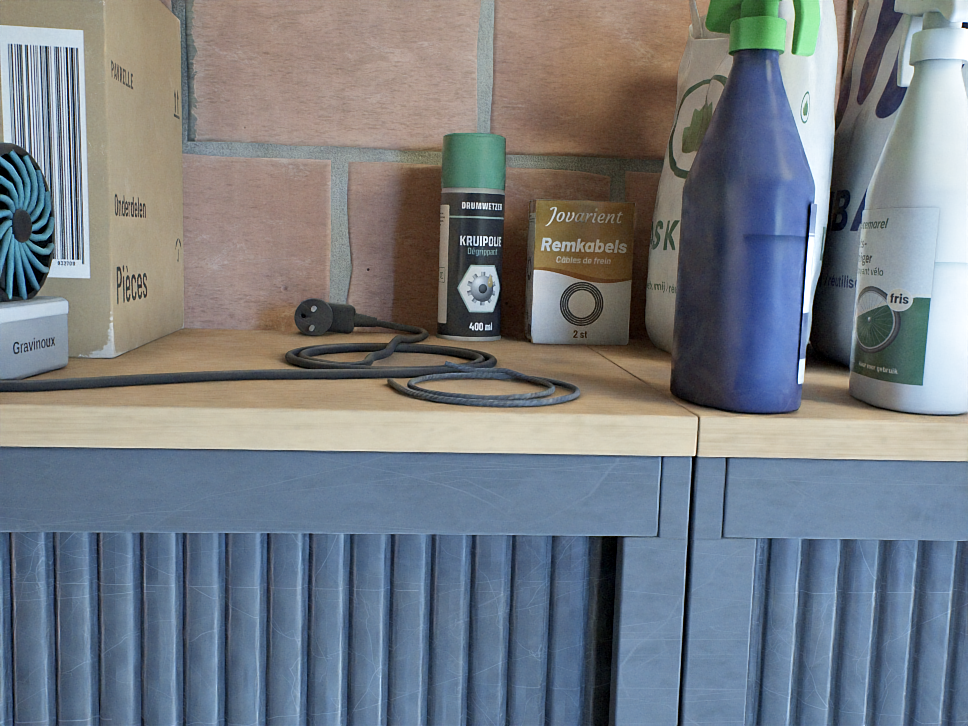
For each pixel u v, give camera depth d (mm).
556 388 664
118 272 751
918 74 615
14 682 589
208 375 642
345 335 970
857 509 591
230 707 600
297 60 998
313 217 1021
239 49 993
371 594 597
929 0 608
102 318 736
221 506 563
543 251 940
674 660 595
